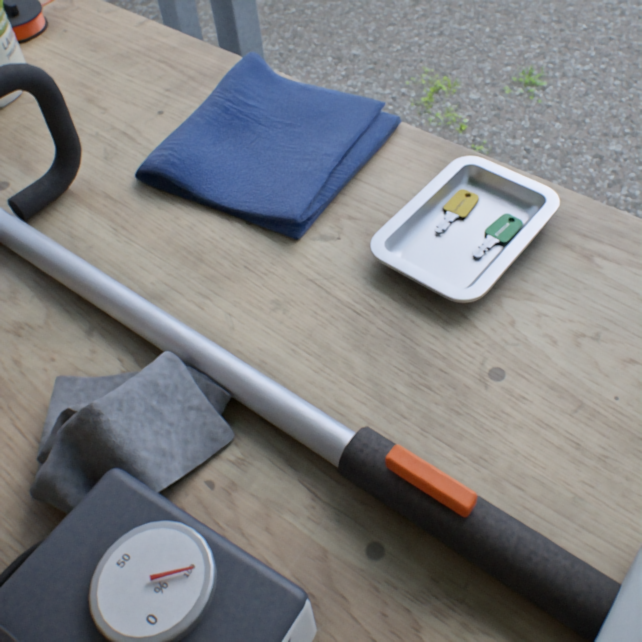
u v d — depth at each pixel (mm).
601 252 653
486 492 503
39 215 704
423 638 442
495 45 2486
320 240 672
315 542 483
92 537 427
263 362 581
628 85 2308
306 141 749
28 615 399
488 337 592
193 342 565
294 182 699
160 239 678
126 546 415
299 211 664
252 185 708
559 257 650
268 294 629
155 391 523
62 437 491
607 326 597
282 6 2705
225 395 542
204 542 416
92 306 625
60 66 882
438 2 2696
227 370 546
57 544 425
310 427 513
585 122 2185
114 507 439
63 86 853
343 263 652
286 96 797
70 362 586
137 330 587
